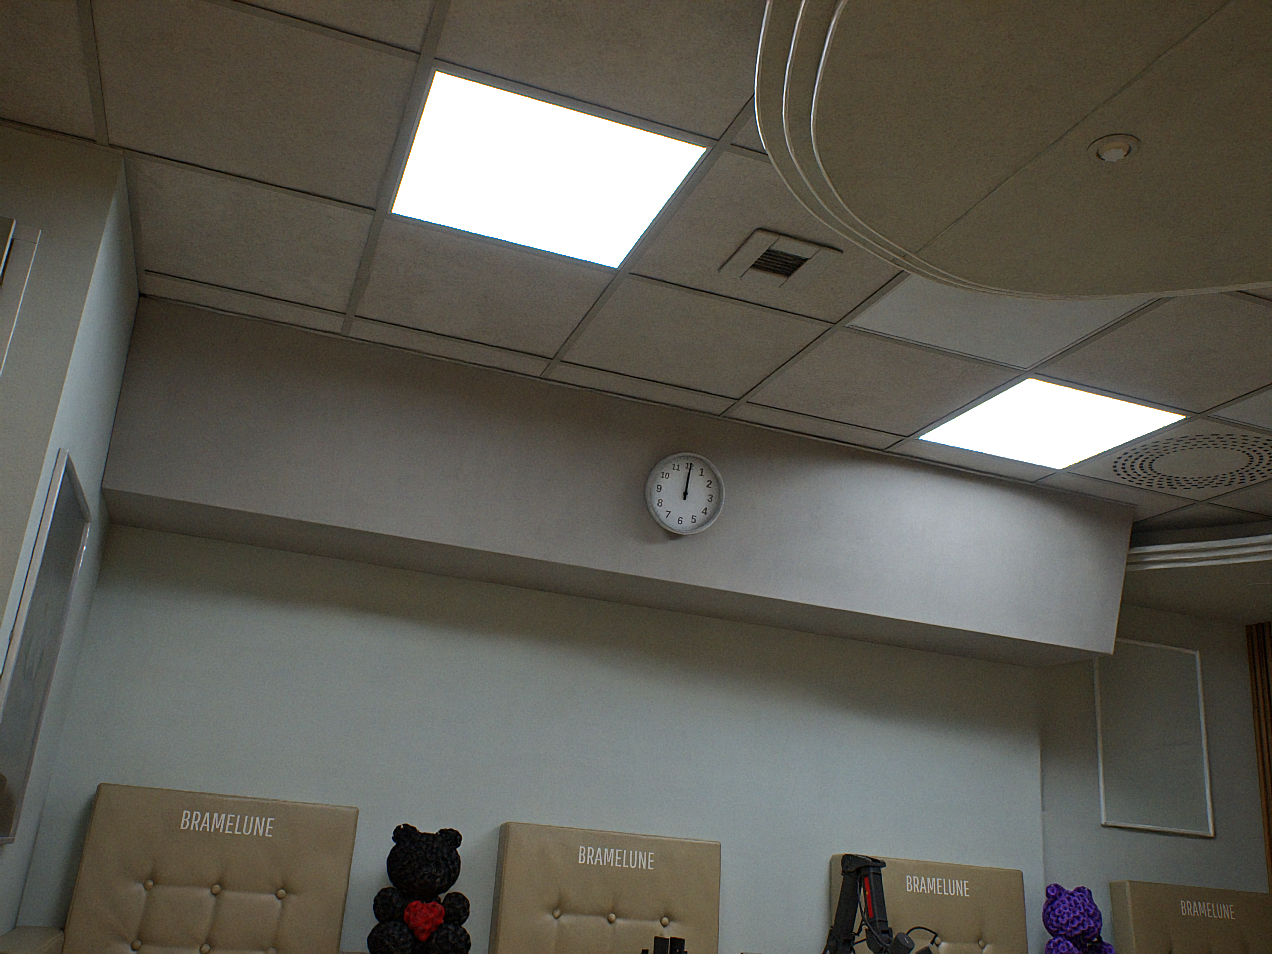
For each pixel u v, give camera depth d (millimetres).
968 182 2075
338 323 3277
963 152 1992
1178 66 1745
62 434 2447
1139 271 2317
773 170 2394
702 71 2113
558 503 3558
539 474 3541
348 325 3273
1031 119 1893
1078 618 4129
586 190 2519
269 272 3016
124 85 2300
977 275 2385
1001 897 4092
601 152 2379
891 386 3377
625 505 3623
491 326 3219
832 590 3837
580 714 3879
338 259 2917
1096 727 4645
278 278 3045
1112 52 1728
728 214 2568
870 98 1876
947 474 3971
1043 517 4087
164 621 3522
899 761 4233
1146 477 4026
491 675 3814
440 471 3450
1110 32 1689
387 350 3405
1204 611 4886
